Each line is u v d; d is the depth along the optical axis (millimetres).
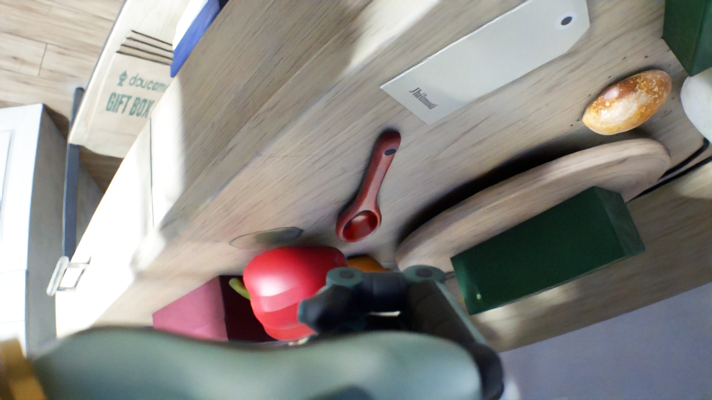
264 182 222
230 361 61
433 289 116
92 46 897
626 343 567
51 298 918
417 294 117
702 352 488
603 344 592
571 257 324
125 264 332
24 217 856
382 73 162
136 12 658
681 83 238
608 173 293
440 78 173
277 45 217
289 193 243
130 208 374
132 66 729
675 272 532
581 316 624
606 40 174
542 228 347
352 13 177
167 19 697
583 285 630
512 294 364
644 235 571
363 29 153
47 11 762
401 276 126
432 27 143
